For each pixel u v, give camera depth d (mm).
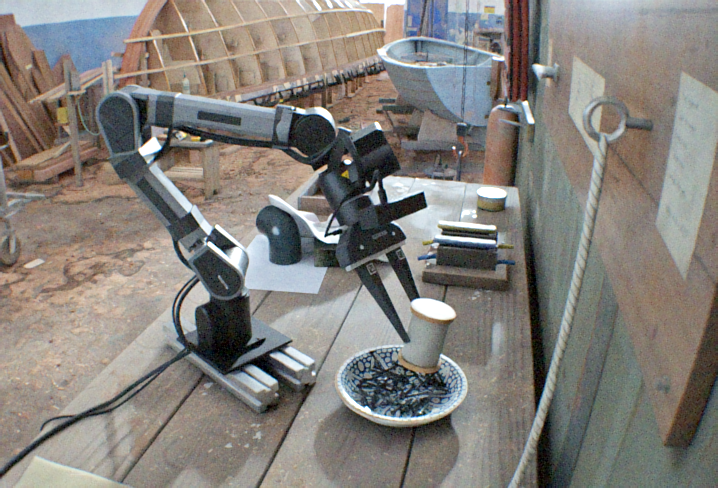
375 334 1040
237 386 864
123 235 3804
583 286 796
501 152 2527
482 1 12831
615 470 492
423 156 5792
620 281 509
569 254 952
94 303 2912
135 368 926
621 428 498
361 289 1204
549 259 1216
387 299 797
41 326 2673
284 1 7036
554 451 837
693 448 321
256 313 1107
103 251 3550
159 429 790
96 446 744
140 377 903
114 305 2899
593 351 673
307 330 1052
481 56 7220
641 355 413
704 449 304
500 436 782
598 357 642
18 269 3281
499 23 12936
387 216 753
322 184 822
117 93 732
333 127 772
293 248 1298
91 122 5858
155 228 3924
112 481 683
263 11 6340
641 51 470
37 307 2850
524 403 850
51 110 6628
